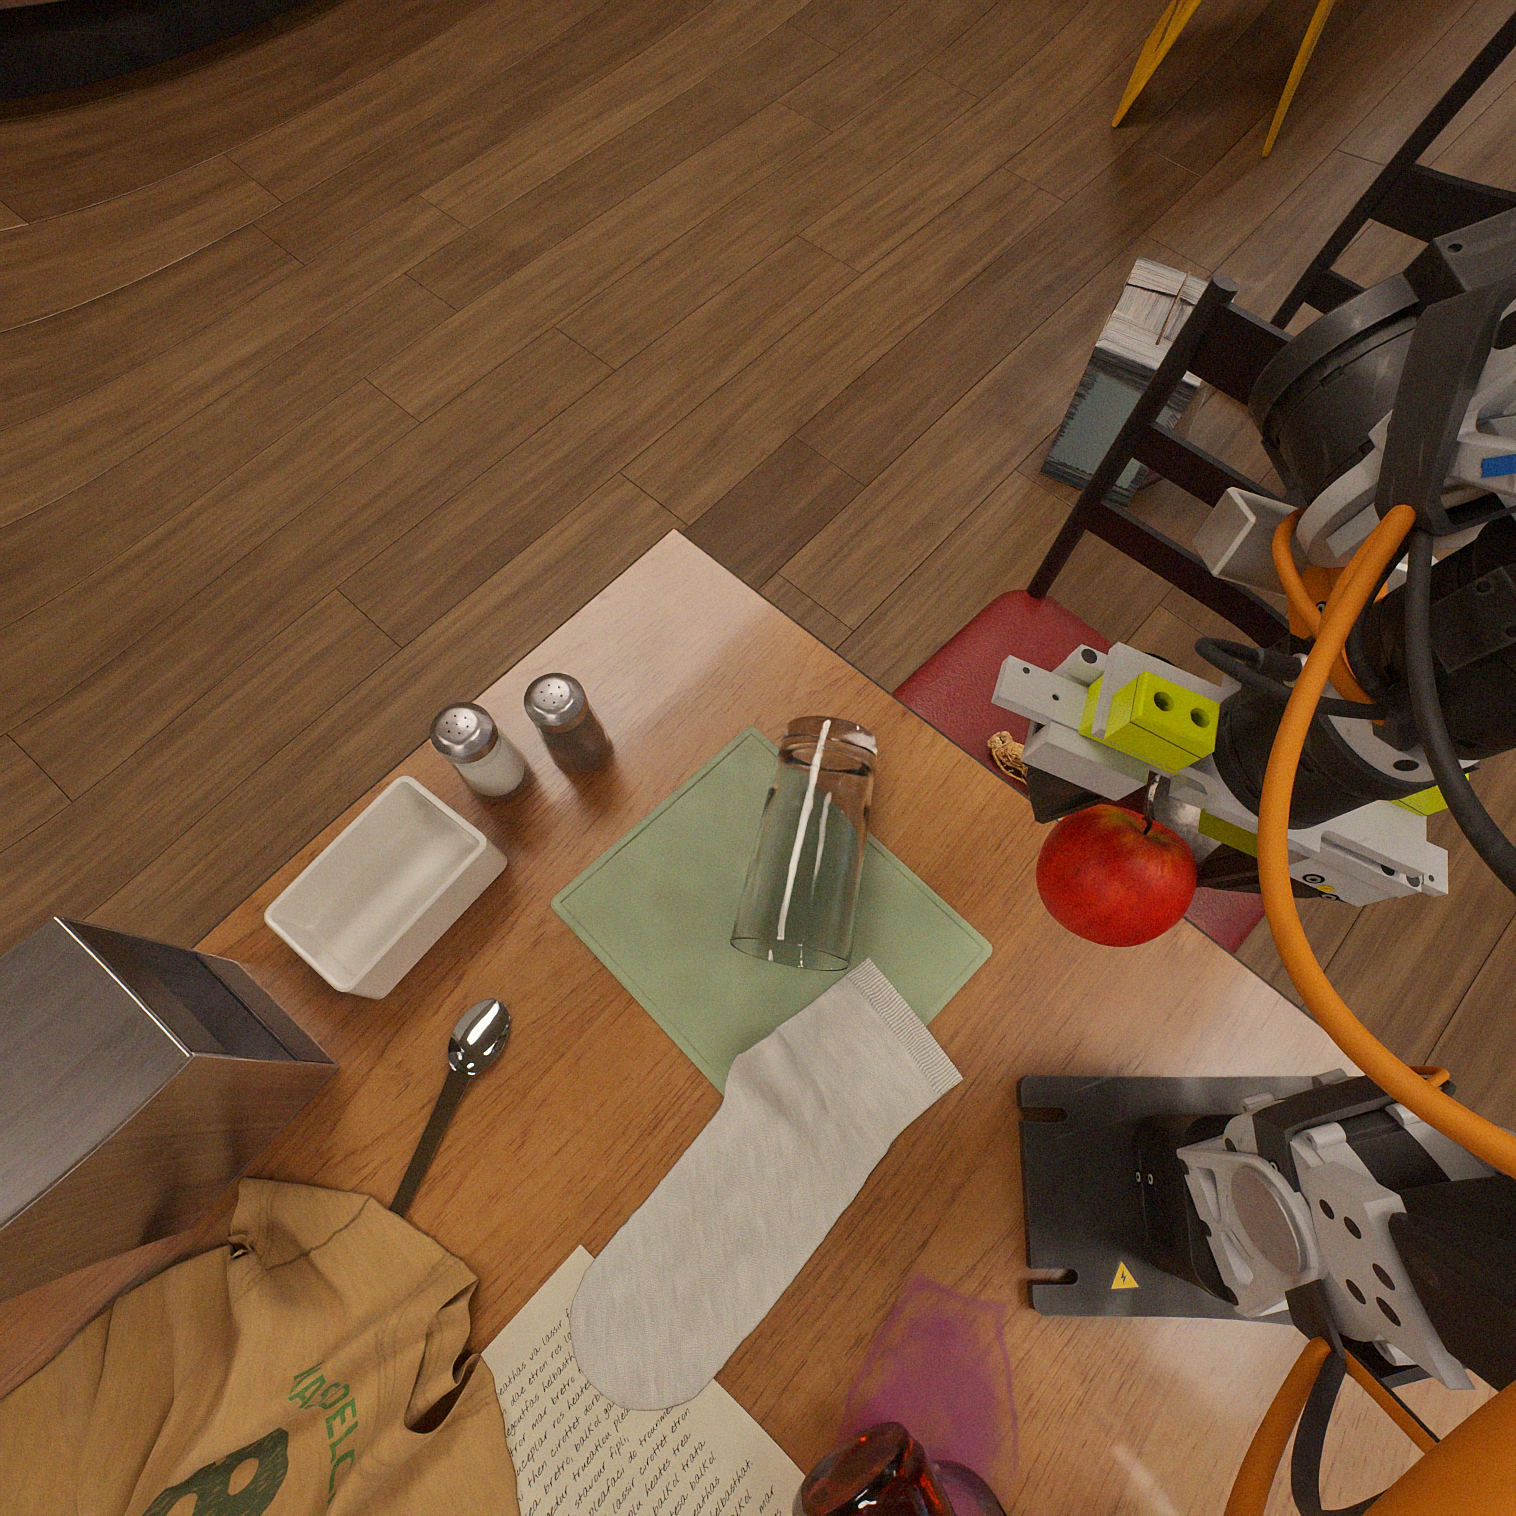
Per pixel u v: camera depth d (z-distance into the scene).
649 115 1.977
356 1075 0.505
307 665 1.430
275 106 1.948
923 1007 0.522
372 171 1.892
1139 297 1.352
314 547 1.516
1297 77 1.857
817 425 1.631
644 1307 0.460
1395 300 0.235
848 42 2.087
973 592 1.499
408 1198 0.479
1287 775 0.174
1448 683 0.226
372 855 0.545
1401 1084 0.135
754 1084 0.494
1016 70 2.054
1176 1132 0.437
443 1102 0.497
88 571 1.495
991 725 0.875
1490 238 0.228
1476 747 0.236
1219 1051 0.516
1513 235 0.228
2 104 1.871
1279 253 1.831
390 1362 0.449
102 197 1.820
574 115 1.973
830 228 1.834
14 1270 0.375
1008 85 2.033
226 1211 0.477
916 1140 0.496
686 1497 0.431
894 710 0.597
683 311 1.736
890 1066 0.508
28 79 1.878
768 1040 0.481
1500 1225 0.286
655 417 1.633
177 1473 0.422
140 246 1.783
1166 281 1.364
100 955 0.386
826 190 1.882
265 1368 0.430
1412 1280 0.285
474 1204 0.481
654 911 0.542
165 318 1.718
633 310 1.735
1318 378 0.247
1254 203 1.887
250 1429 0.421
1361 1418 0.452
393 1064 0.508
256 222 1.824
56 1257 0.391
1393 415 0.206
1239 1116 0.371
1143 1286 0.459
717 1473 0.434
